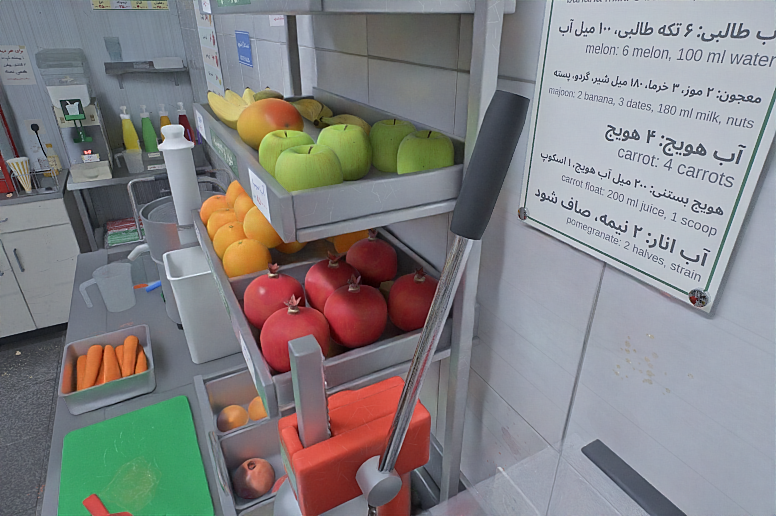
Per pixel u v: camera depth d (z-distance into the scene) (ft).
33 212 7.949
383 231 2.684
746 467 1.177
